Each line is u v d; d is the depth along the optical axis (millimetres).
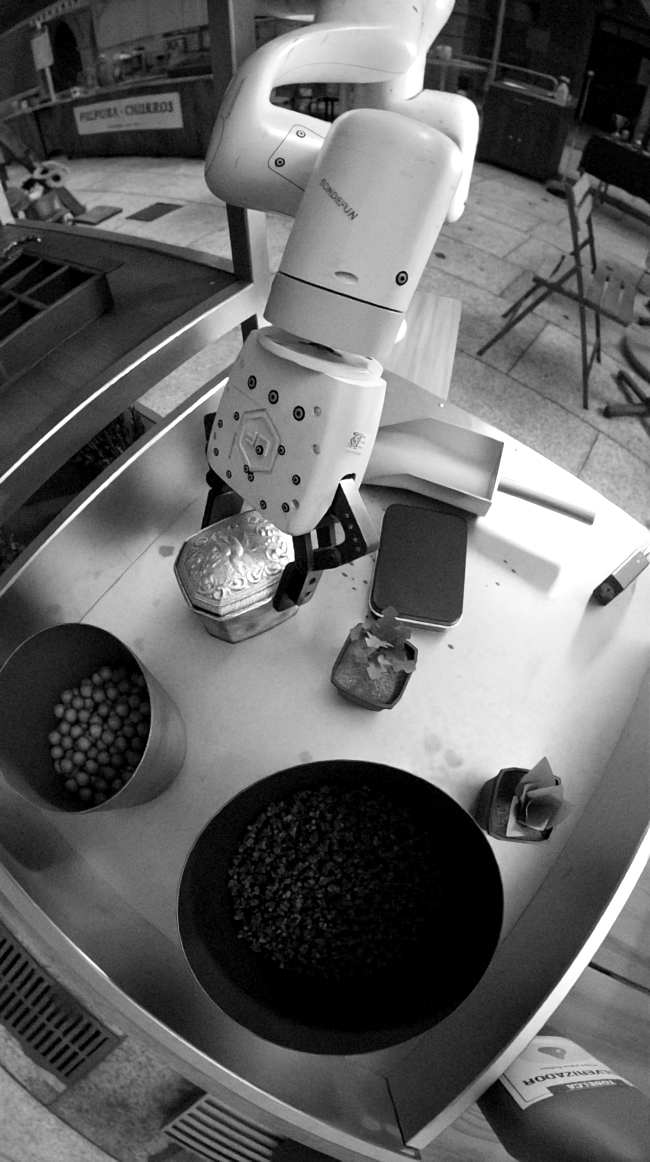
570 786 331
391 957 260
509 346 1846
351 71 219
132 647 378
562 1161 88
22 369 352
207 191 2683
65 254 383
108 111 2893
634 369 1850
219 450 305
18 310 358
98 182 3059
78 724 330
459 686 368
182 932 195
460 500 405
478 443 432
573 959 196
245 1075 165
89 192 2935
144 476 359
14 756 265
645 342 1859
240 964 233
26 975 849
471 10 2990
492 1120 145
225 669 372
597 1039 230
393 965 254
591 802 320
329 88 3226
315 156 205
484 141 2993
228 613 329
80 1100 670
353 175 172
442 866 292
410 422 446
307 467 259
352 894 290
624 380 1755
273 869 306
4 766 246
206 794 331
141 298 402
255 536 340
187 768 339
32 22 1766
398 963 262
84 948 195
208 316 383
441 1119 150
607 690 364
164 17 3000
